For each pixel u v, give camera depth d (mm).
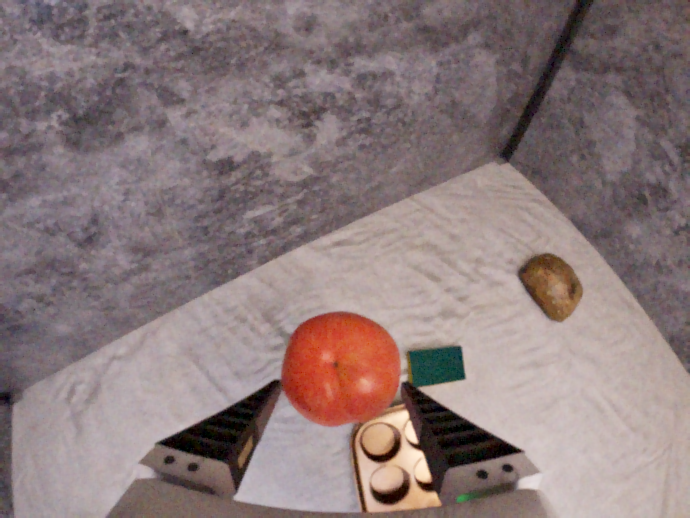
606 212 478
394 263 547
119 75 151
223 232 408
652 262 387
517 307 479
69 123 150
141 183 253
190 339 463
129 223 281
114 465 306
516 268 529
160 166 253
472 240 574
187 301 502
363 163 454
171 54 166
